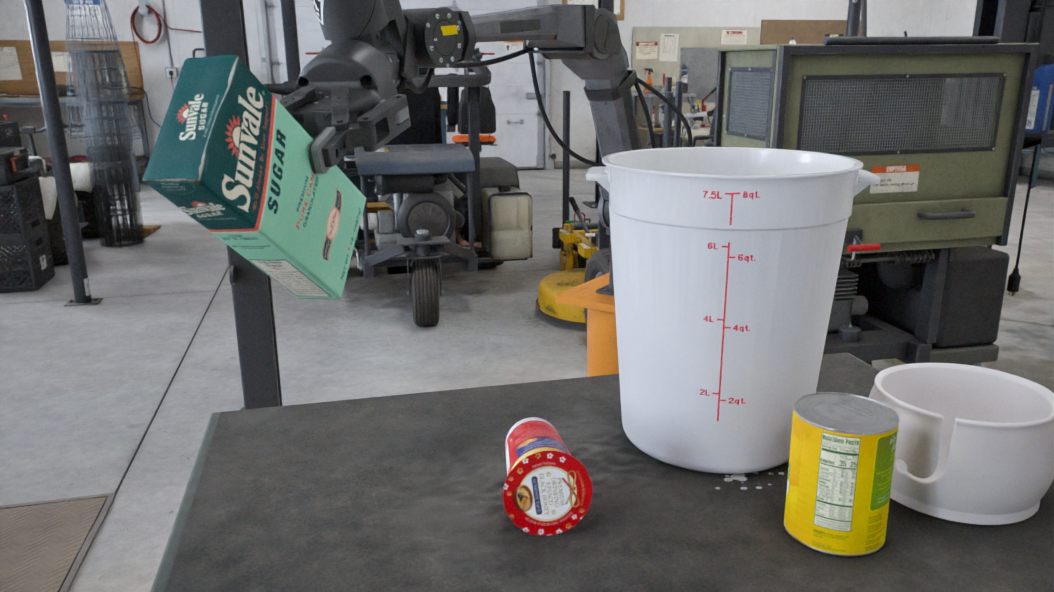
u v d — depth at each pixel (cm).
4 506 224.9
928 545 64.1
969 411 77.3
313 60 67.5
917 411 66.6
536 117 900.9
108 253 521.7
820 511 62.2
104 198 527.4
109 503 225.8
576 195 743.1
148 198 730.6
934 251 246.8
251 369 236.8
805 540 63.6
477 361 332.3
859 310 282.9
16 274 431.4
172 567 61.6
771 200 64.9
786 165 82.5
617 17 897.3
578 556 62.6
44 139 798.1
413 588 58.9
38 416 282.7
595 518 67.8
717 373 70.4
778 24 942.7
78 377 317.3
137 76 800.6
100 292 433.7
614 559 62.2
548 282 385.1
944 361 263.8
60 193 396.7
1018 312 394.9
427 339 358.8
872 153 227.3
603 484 73.2
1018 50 227.3
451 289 437.5
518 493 64.2
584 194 748.5
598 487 72.7
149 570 197.0
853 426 60.8
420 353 341.6
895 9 974.5
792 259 67.2
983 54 227.5
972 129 250.4
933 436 65.7
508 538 65.0
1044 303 409.3
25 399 297.0
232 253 227.0
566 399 91.6
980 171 237.4
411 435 82.9
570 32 95.4
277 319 387.4
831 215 67.6
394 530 66.2
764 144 226.9
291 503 70.3
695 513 68.5
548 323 380.2
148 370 324.1
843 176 67.5
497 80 880.1
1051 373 318.5
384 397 92.3
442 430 84.0
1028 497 65.7
